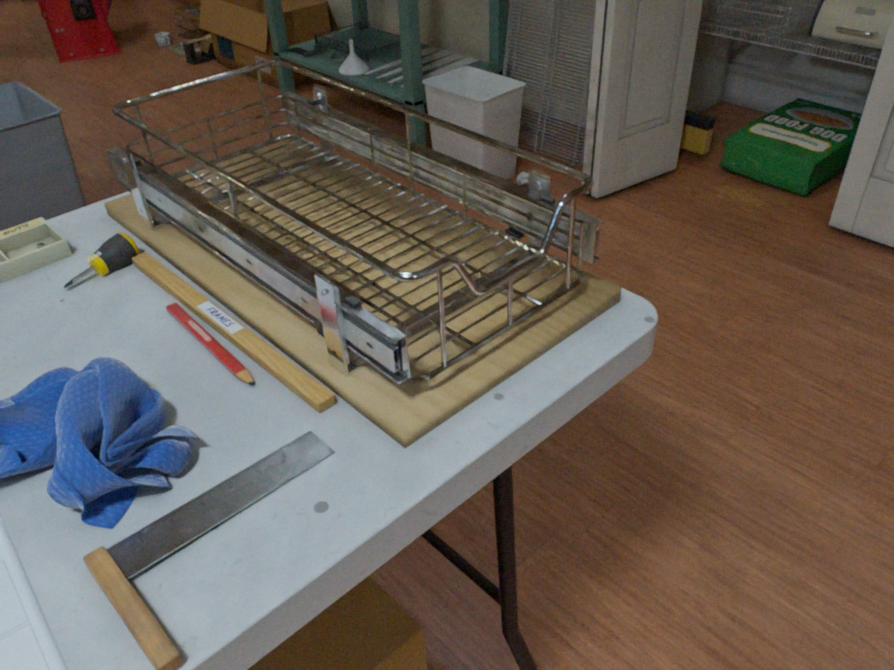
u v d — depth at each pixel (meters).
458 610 1.347
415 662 0.844
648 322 0.771
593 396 0.738
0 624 0.523
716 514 1.494
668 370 1.842
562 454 1.635
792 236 2.316
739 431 1.671
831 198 2.497
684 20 2.334
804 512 1.490
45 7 3.812
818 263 2.192
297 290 0.697
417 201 0.959
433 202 0.906
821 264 2.187
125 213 0.961
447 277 0.817
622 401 1.761
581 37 2.647
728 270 2.180
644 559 1.417
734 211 2.451
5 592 0.544
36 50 4.135
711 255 2.246
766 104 3.073
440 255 0.854
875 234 2.237
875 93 2.067
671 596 1.354
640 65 2.328
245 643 0.522
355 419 0.673
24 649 0.508
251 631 0.521
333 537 0.572
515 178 2.695
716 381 1.804
